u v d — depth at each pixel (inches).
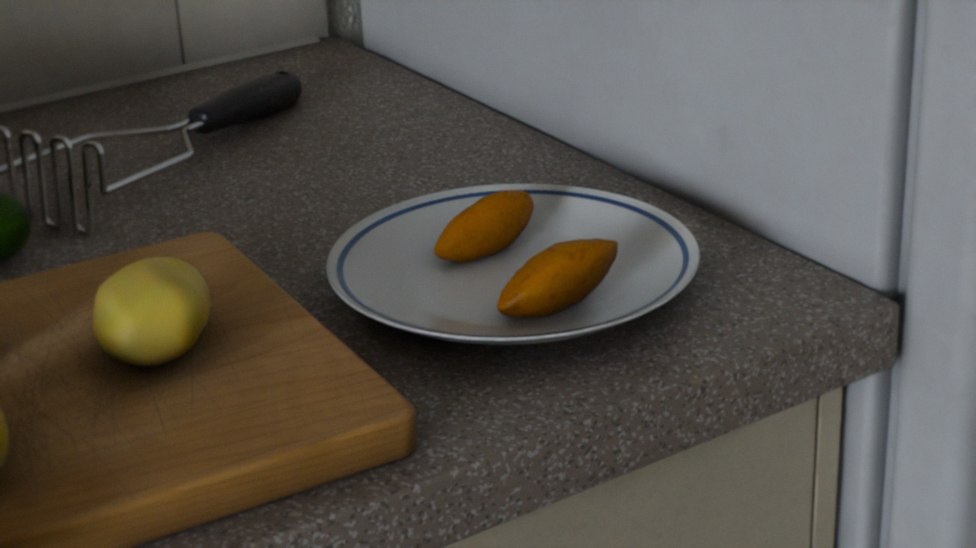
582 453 30.42
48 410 29.64
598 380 31.60
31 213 39.52
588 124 42.26
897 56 32.64
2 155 44.11
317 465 28.33
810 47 34.51
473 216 35.74
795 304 34.17
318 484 28.50
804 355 32.91
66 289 34.24
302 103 46.91
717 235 37.48
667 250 35.57
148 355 30.07
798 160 35.77
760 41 35.80
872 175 33.95
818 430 36.20
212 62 50.47
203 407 29.51
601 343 32.97
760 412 32.75
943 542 35.12
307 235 38.43
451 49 47.14
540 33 43.03
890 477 36.67
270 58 50.85
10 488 27.30
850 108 33.97
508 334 32.66
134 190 41.43
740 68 36.60
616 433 30.73
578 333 31.75
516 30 43.97
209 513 27.56
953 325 33.10
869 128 33.66
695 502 34.69
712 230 37.74
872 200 34.14
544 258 33.36
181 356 31.32
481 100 46.48
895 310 34.00
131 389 30.22
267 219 39.39
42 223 39.74
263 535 27.30
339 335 33.75
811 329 33.14
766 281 35.22
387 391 29.77
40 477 27.58
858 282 35.17
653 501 33.97
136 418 29.25
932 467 34.72
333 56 50.77
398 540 28.67
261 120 45.75
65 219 39.91
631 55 39.91
